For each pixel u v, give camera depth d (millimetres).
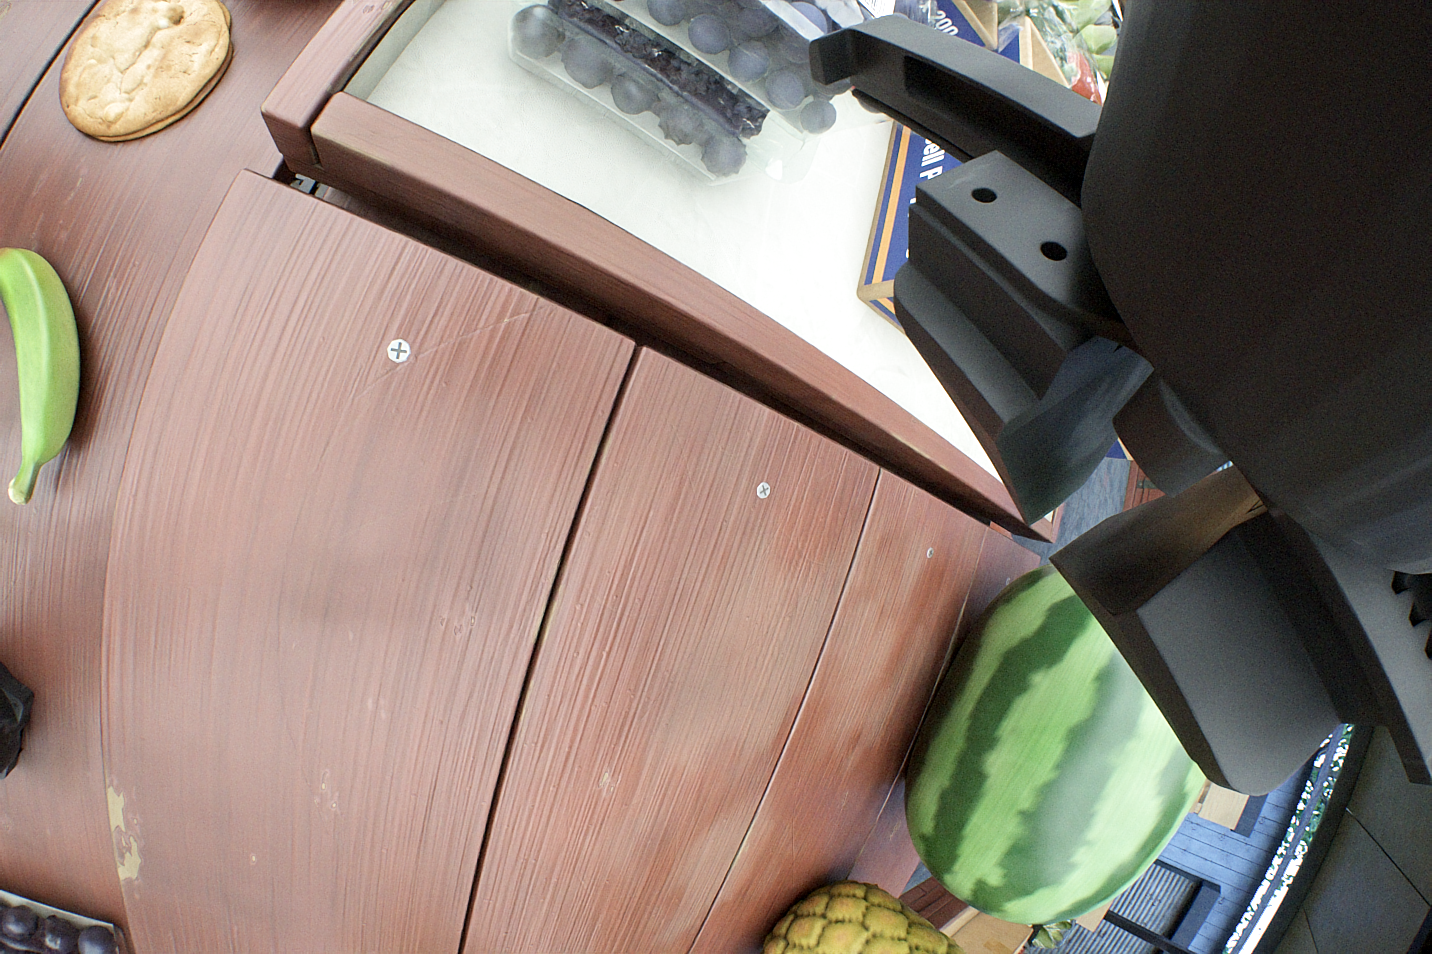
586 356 161
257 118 126
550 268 163
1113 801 167
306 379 114
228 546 103
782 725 232
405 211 142
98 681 104
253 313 102
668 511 184
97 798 95
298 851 110
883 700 281
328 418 118
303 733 115
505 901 155
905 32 61
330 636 121
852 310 257
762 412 204
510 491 151
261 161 131
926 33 59
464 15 133
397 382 129
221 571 102
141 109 91
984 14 183
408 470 133
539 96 156
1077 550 86
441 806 141
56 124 72
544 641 162
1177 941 2118
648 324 197
